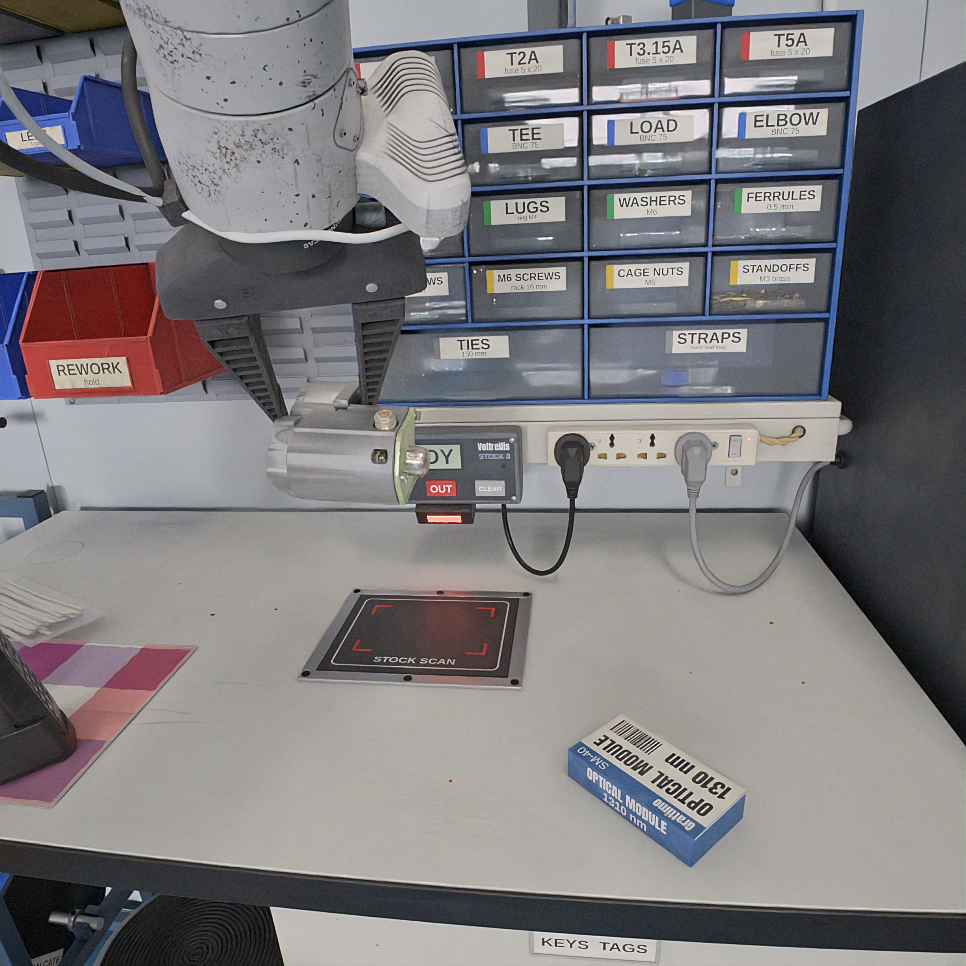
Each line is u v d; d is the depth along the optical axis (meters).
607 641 0.577
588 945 0.376
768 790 0.409
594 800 0.410
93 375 0.641
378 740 0.472
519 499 0.664
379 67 0.269
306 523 0.869
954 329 0.483
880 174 0.595
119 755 0.466
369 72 0.590
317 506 0.938
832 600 0.621
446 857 0.376
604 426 0.656
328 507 0.937
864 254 0.634
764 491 0.851
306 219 0.248
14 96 0.184
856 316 0.656
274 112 0.209
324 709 0.507
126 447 0.946
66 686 0.545
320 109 0.217
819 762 0.428
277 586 0.704
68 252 0.853
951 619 0.488
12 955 0.865
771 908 0.334
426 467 0.410
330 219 0.255
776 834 0.377
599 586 0.671
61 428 0.950
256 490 0.942
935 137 0.500
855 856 0.359
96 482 0.972
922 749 0.432
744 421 0.644
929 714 0.464
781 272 0.602
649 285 0.621
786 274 0.602
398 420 0.407
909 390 0.552
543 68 0.572
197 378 0.699
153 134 0.773
